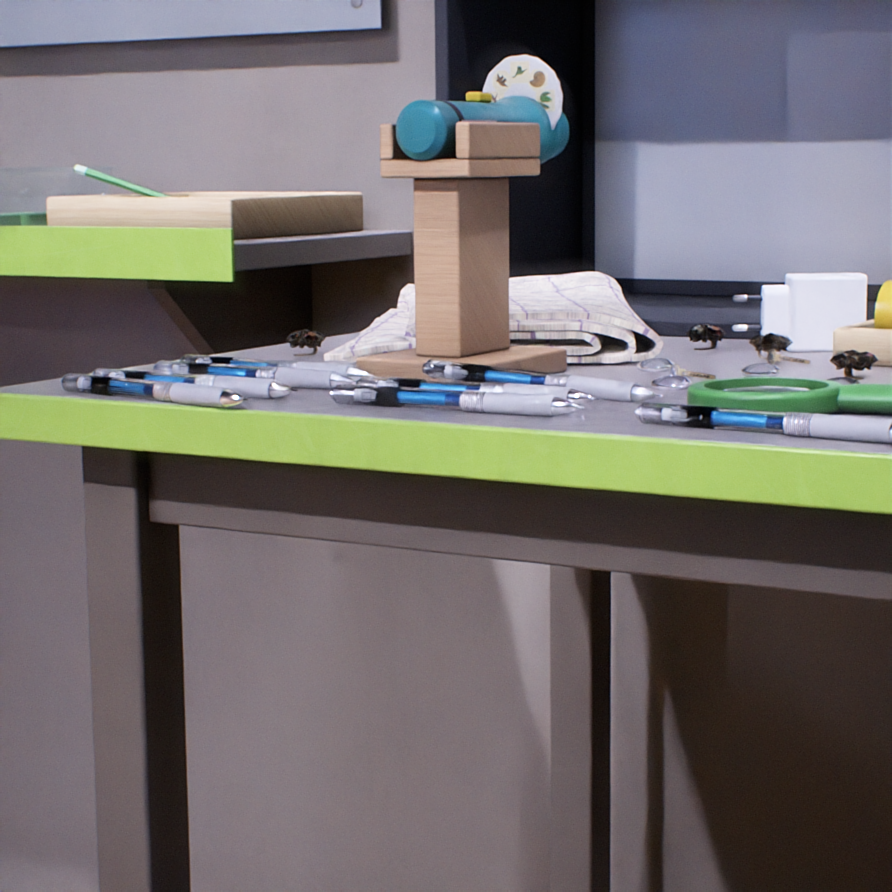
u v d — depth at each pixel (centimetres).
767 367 112.1
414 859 186.0
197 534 194.0
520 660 177.0
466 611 179.3
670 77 156.5
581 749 163.5
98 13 189.5
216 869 198.6
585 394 97.7
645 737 171.6
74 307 198.2
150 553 110.5
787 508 90.5
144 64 189.5
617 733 173.0
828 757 163.1
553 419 94.3
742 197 154.8
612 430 90.3
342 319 181.9
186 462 108.2
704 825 169.8
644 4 156.8
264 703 192.6
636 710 171.7
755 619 164.8
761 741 166.0
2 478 206.3
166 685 112.6
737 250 155.6
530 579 175.4
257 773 194.2
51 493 203.1
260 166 184.2
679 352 125.3
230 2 181.5
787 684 164.1
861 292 123.5
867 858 162.5
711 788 169.0
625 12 157.7
